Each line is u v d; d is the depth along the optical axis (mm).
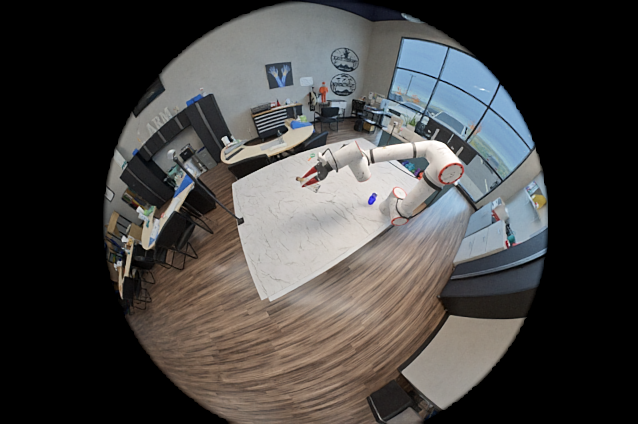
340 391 612
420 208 1887
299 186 988
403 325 1037
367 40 1160
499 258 520
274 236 775
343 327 1079
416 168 1782
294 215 854
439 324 933
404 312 1120
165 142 1035
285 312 1145
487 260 703
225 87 1285
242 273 1324
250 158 1140
